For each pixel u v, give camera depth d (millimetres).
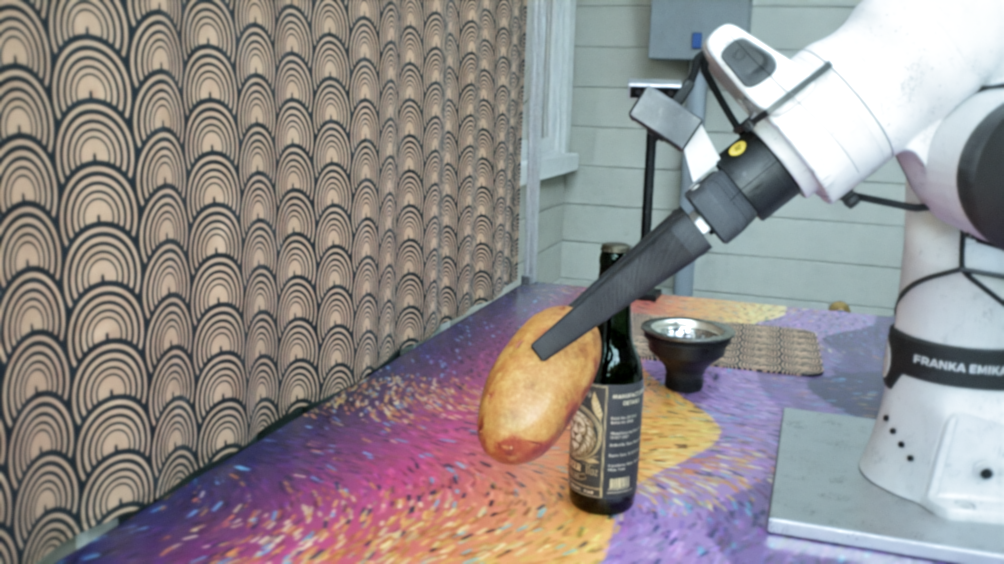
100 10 678
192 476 1247
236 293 869
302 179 976
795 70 535
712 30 2391
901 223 2416
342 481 829
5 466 629
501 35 1504
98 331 710
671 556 710
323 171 1009
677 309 1540
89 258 696
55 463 685
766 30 2440
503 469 867
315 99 981
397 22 1143
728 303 1596
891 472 806
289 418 1469
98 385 716
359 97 1059
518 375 568
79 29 665
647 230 1594
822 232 2487
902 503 782
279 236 946
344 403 1035
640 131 2601
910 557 715
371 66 1080
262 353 935
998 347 757
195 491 798
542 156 2461
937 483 769
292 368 997
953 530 733
